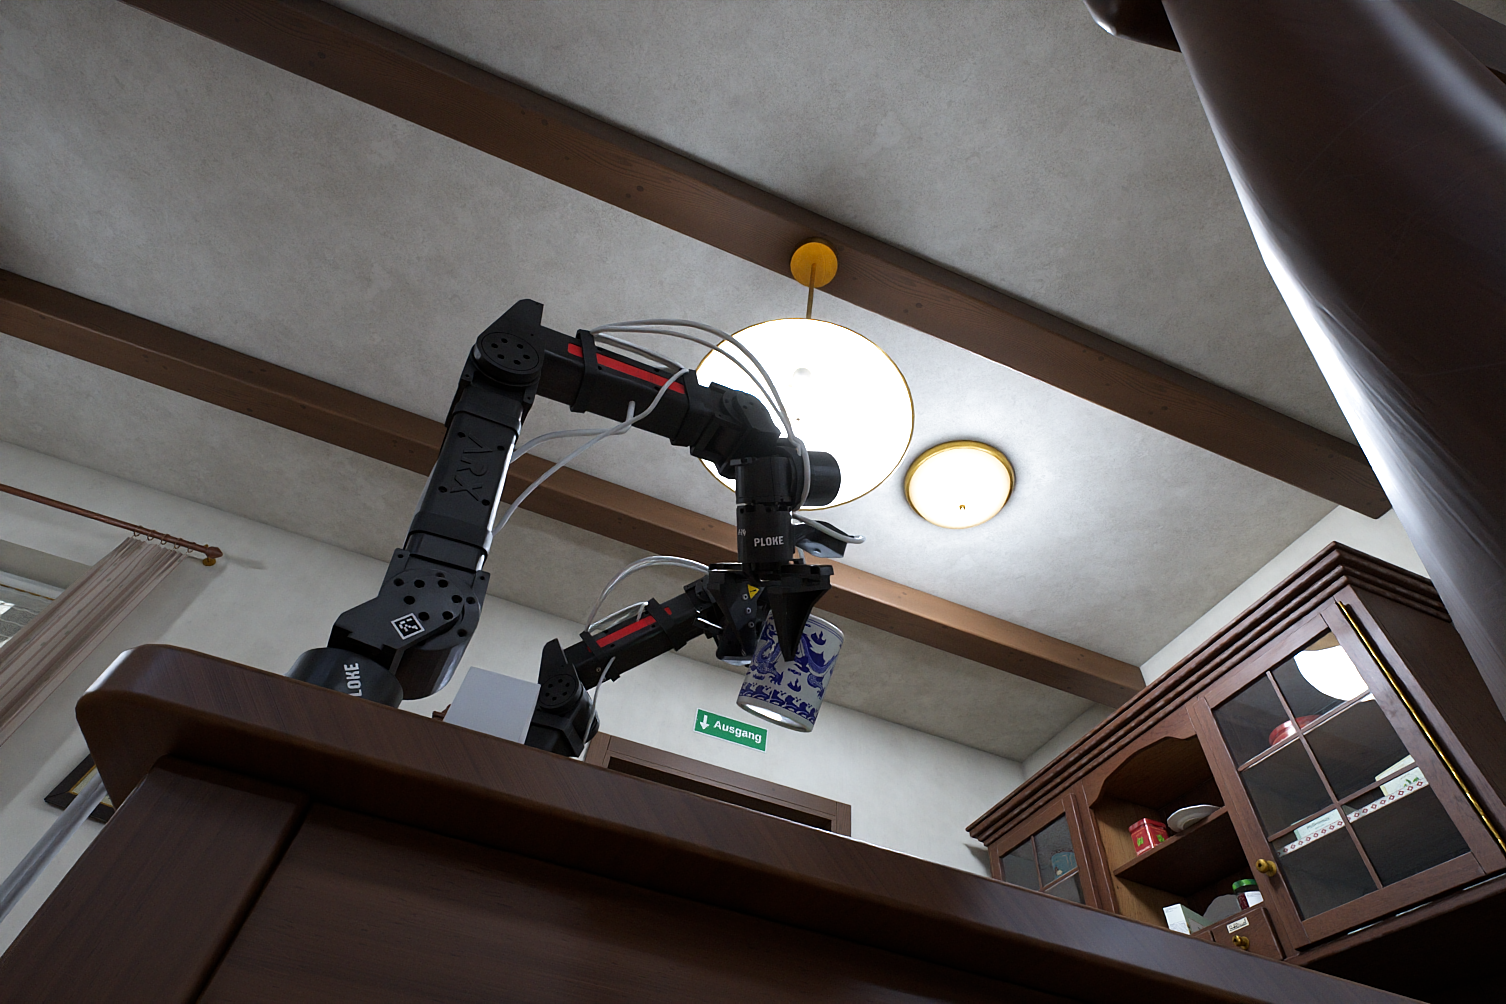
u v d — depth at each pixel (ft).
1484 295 0.260
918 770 10.486
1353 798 5.470
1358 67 0.359
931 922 1.076
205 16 5.441
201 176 6.655
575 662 3.266
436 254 6.914
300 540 9.519
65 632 7.504
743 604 2.593
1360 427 0.300
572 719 3.042
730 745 9.679
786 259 6.183
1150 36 0.648
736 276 6.767
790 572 2.412
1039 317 6.502
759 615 3.131
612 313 7.126
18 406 8.627
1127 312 6.627
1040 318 6.493
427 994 0.906
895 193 6.171
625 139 5.908
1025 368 6.607
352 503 9.111
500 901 1.004
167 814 0.917
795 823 1.095
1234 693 6.733
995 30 5.382
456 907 0.981
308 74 5.626
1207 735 6.837
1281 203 0.371
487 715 1.089
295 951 0.889
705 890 1.081
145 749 0.971
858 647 9.918
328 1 5.677
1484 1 5.011
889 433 4.438
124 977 0.801
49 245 7.247
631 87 5.854
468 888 1.001
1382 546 7.138
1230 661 6.914
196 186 6.719
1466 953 5.050
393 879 0.977
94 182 6.789
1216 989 1.153
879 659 10.035
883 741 10.622
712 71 5.727
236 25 5.459
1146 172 5.885
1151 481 7.759
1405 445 0.269
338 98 6.119
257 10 5.383
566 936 1.003
